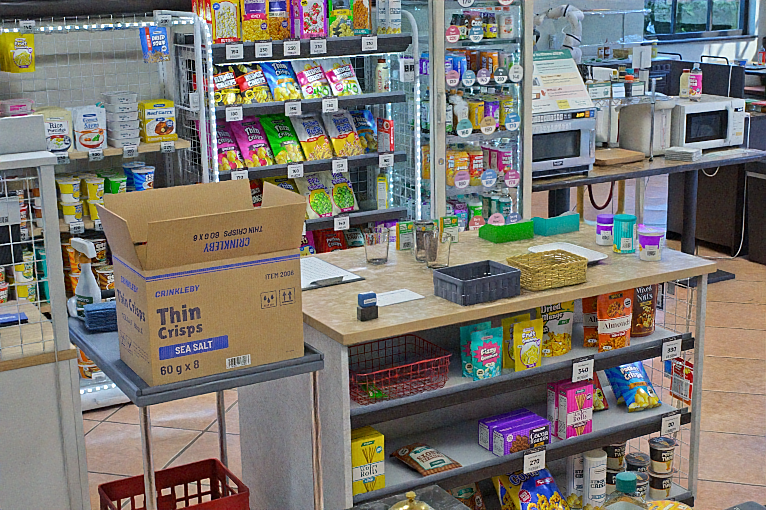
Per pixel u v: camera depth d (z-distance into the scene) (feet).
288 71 16.939
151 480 8.977
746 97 35.785
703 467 13.849
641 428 11.664
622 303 11.436
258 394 11.446
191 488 13.577
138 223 9.474
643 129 20.779
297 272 9.271
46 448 9.417
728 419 15.248
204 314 8.948
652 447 12.002
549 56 19.291
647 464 12.335
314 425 9.616
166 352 8.857
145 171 15.961
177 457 14.438
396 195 19.667
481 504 11.868
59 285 9.187
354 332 9.608
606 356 11.291
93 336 10.173
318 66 17.180
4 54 15.046
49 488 9.499
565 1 35.382
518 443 11.037
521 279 11.022
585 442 11.329
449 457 11.076
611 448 12.089
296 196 9.327
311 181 17.530
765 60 39.755
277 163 16.915
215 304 8.976
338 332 9.629
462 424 11.848
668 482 12.052
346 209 17.885
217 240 8.789
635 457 12.420
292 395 10.699
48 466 9.456
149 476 8.965
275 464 11.309
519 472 11.731
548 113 18.719
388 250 12.255
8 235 9.253
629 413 12.041
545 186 18.700
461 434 11.601
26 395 9.245
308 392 10.370
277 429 11.138
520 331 10.856
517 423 11.187
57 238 9.103
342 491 10.029
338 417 9.890
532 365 10.943
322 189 17.564
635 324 11.863
